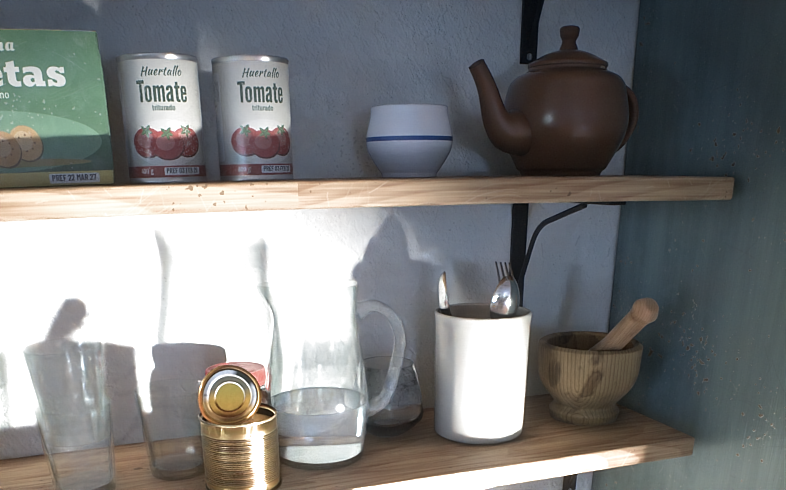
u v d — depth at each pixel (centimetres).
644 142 96.3
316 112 85.7
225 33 79.6
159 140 67.7
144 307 87.3
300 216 89.4
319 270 92.6
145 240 84.7
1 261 80.5
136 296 86.6
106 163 67.7
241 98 69.2
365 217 92.0
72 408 88.7
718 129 84.5
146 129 67.4
